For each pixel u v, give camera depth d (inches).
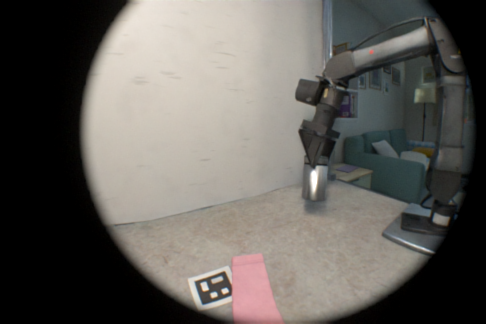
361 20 87.63
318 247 13.15
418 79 119.12
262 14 21.40
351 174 63.92
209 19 18.08
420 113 119.74
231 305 8.11
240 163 21.36
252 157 22.05
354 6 83.49
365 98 92.91
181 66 16.94
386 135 89.53
